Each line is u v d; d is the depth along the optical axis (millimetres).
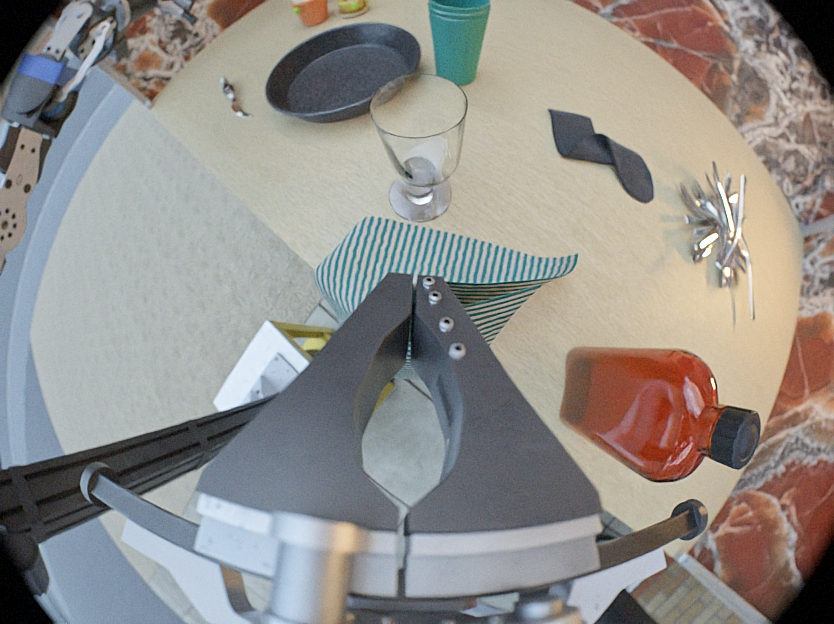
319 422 55
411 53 308
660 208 287
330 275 301
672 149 292
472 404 62
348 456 50
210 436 355
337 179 319
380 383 85
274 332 665
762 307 256
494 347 290
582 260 290
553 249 294
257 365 662
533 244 296
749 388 249
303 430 53
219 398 663
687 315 273
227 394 662
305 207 319
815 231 202
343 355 69
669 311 276
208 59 385
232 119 348
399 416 1090
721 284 270
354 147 322
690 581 569
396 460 1074
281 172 327
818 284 189
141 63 290
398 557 1029
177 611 1043
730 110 263
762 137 231
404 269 302
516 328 290
